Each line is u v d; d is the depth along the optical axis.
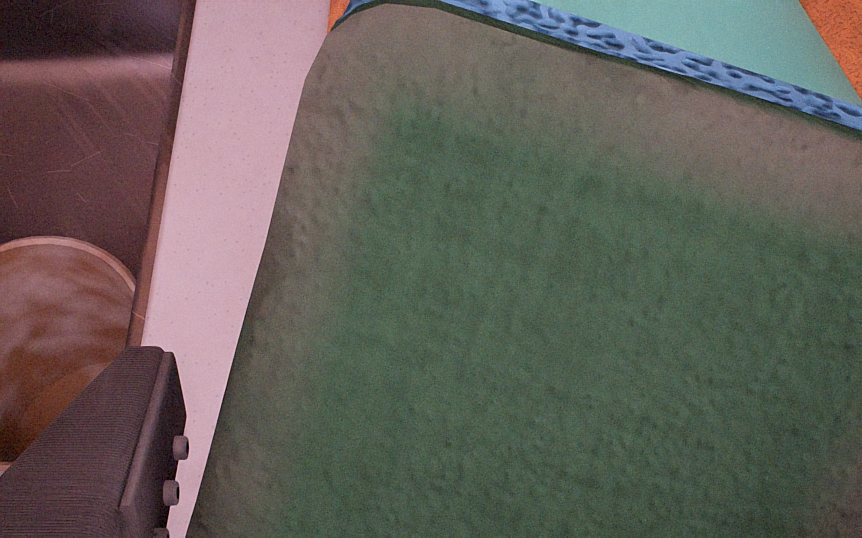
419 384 0.150
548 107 0.142
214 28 0.460
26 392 0.593
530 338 0.149
